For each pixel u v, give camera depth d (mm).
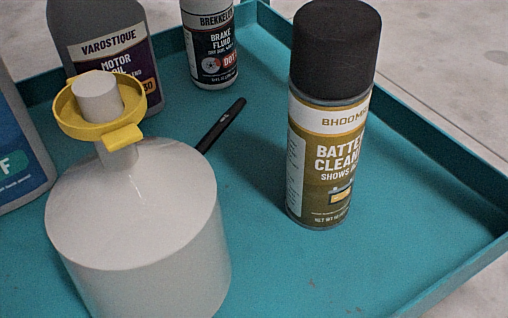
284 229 464
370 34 313
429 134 511
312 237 456
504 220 461
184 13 549
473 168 477
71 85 299
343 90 336
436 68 852
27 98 606
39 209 496
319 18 328
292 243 453
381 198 486
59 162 542
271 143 549
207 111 594
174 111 597
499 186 458
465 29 936
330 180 406
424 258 436
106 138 269
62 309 416
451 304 542
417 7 1003
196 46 572
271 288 421
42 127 586
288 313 404
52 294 427
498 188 460
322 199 426
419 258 436
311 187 417
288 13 1009
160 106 586
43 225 481
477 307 539
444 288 388
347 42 309
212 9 535
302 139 382
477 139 725
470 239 448
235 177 514
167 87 632
